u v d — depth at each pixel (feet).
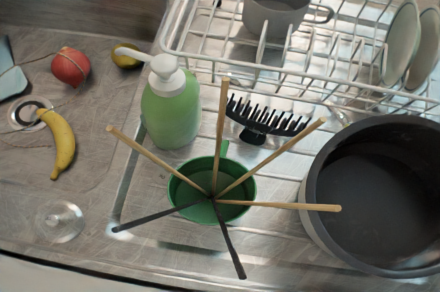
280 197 1.939
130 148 1.950
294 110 2.052
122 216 1.889
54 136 2.525
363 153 1.991
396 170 1.976
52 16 2.654
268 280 1.818
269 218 1.912
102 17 2.597
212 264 1.828
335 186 1.945
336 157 1.961
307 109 2.056
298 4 2.025
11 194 1.870
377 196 1.939
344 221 1.903
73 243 1.826
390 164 1.983
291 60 2.123
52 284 1.238
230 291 1.611
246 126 1.909
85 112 2.680
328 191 1.937
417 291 1.821
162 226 1.884
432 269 1.490
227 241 1.378
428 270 1.488
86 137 2.637
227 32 2.061
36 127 2.637
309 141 2.014
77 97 2.705
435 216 1.893
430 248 1.752
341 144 1.786
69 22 2.711
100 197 1.886
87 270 1.814
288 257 1.868
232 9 2.192
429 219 1.909
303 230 1.903
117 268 1.618
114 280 1.661
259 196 1.936
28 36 2.814
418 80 1.817
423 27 1.862
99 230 1.847
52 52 2.785
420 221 1.915
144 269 1.670
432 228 1.871
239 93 2.063
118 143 1.955
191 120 1.698
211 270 1.821
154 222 1.888
